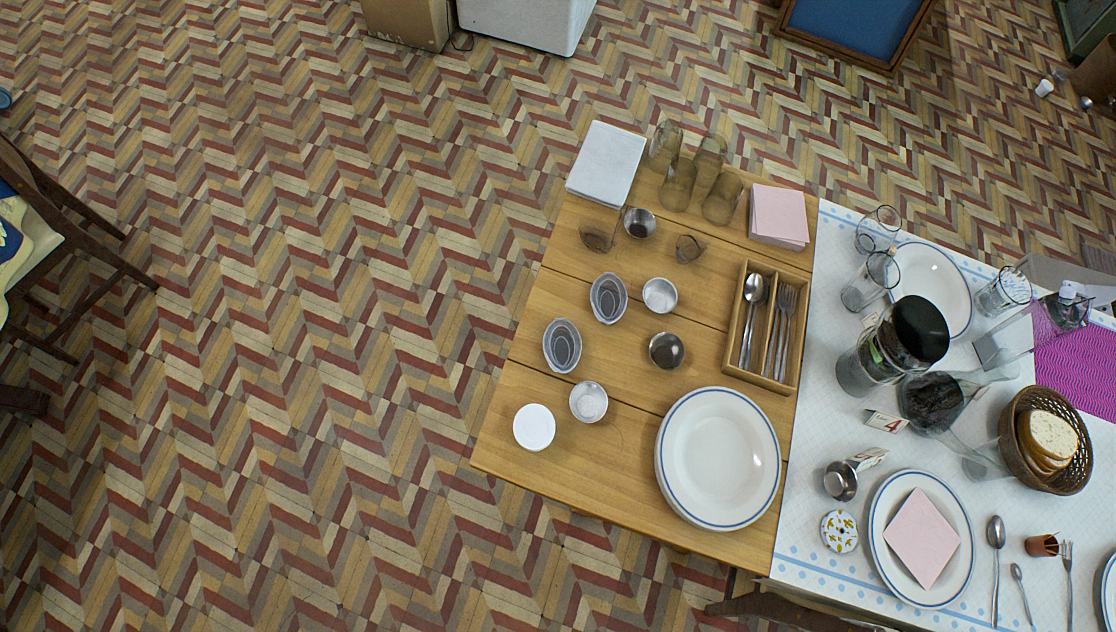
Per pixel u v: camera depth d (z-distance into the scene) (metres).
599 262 1.118
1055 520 0.931
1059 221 2.186
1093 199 2.255
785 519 0.926
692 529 0.917
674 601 1.540
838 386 1.029
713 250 1.142
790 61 2.472
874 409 1.013
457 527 1.601
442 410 1.742
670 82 2.364
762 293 1.076
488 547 1.582
